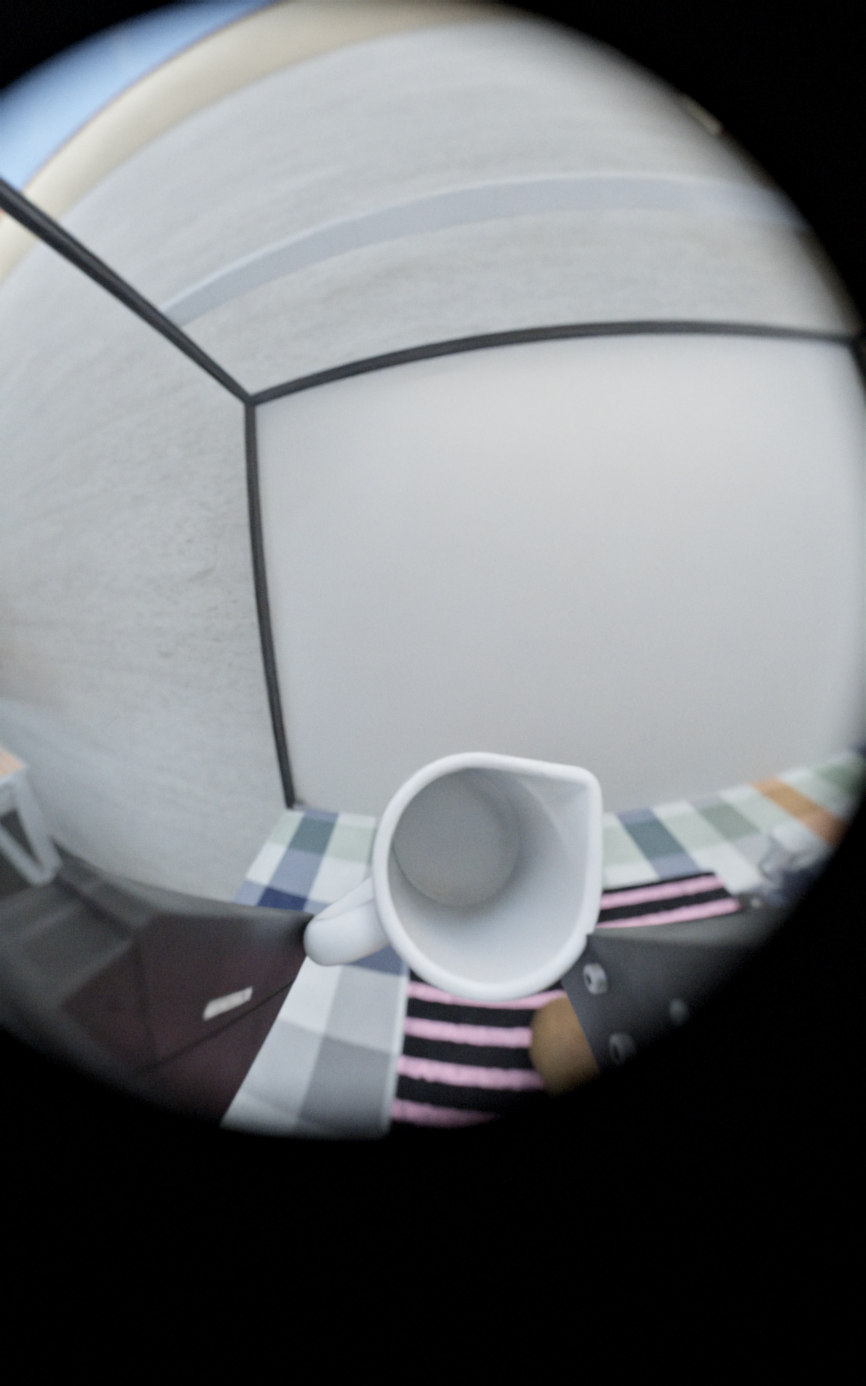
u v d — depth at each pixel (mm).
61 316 872
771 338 223
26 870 579
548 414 368
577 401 354
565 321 419
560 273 414
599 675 345
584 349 345
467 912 86
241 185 630
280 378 568
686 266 329
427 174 478
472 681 402
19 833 878
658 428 315
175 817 651
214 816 613
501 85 398
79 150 1255
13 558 890
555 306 422
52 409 828
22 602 864
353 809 456
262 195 604
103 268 201
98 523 716
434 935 61
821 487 209
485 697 396
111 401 719
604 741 337
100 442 725
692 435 296
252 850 585
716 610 286
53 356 859
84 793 780
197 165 703
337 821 442
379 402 446
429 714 420
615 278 382
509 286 444
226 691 595
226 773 599
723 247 289
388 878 66
